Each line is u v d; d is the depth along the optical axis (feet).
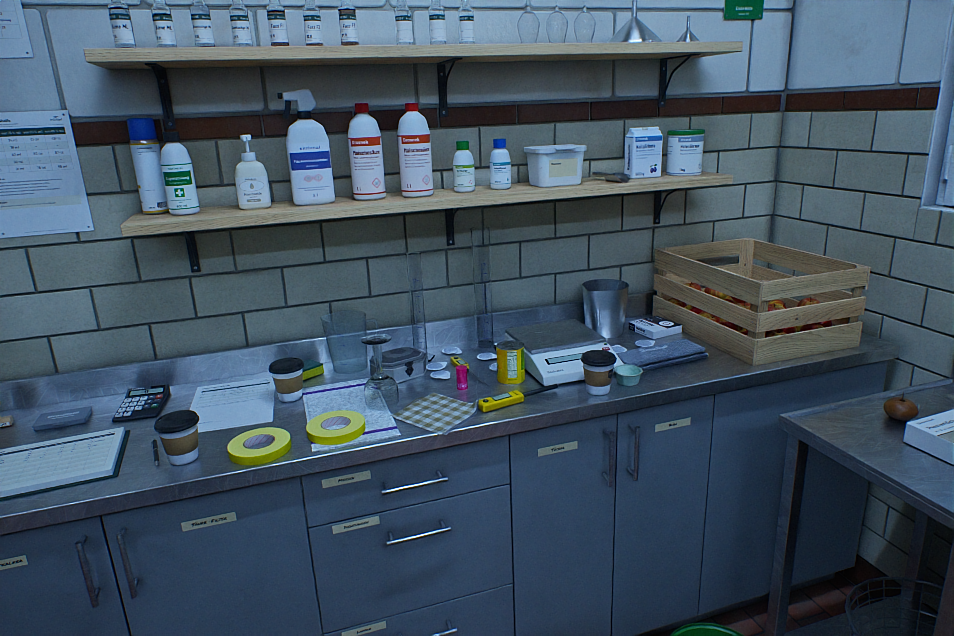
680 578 6.277
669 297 7.340
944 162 5.875
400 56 5.199
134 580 4.525
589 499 5.647
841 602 7.043
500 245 6.704
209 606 4.788
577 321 6.530
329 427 5.031
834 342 6.122
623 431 5.557
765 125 7.316
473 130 6.280
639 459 5.700
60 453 4.716
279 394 5.520
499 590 5.611
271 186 5.866
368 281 6.393
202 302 5.932
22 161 5.192
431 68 5.999
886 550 6.799
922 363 6.135
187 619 4.761
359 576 5.125
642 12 6.509
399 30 5.432
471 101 6.199
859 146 6.472
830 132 6.778
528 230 6.756
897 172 6.120
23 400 5.619
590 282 6.955
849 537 6.924
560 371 5.649
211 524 4.614
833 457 4.738
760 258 7.310
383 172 5.733
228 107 5.563
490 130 6.334
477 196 5.725
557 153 6.013
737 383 5.706
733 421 5.932
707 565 6.351
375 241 6.281
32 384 5.606
